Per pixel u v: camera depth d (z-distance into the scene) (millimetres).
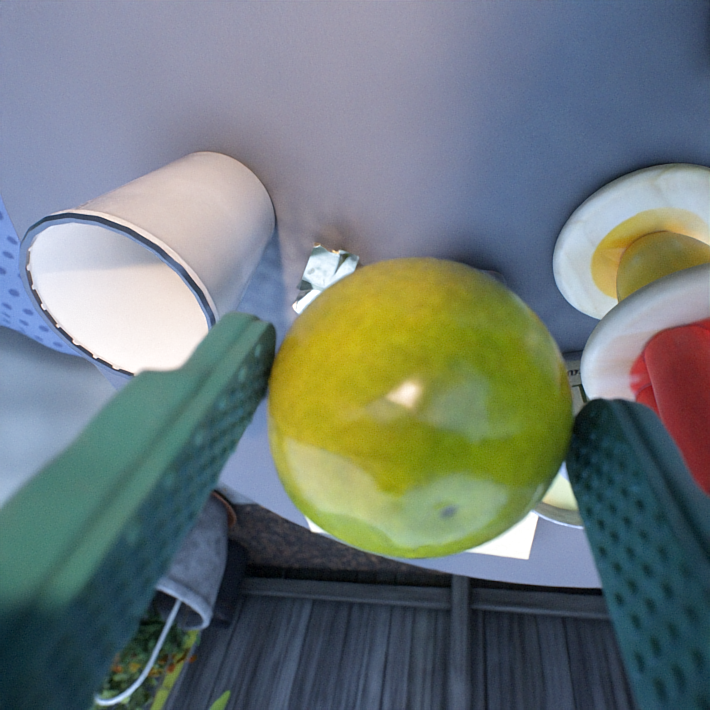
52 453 669
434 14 172
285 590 2209
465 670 1650
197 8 187
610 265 210
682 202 186
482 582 1973
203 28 191
